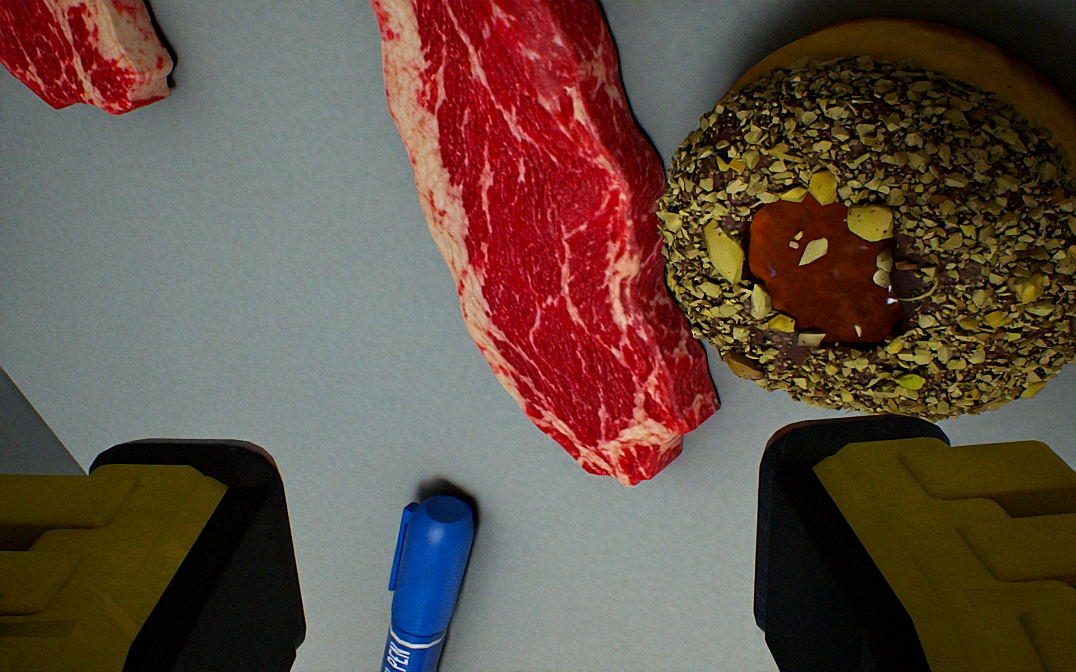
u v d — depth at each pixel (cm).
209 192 28.2
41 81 27.1
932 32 16.7
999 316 15.5
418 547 29.0
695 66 19.5
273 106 25.4
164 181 28.9
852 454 10.2
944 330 16.0
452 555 29.1
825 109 15.5
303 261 27.7
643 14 19.5
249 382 31.7
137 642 8.5
